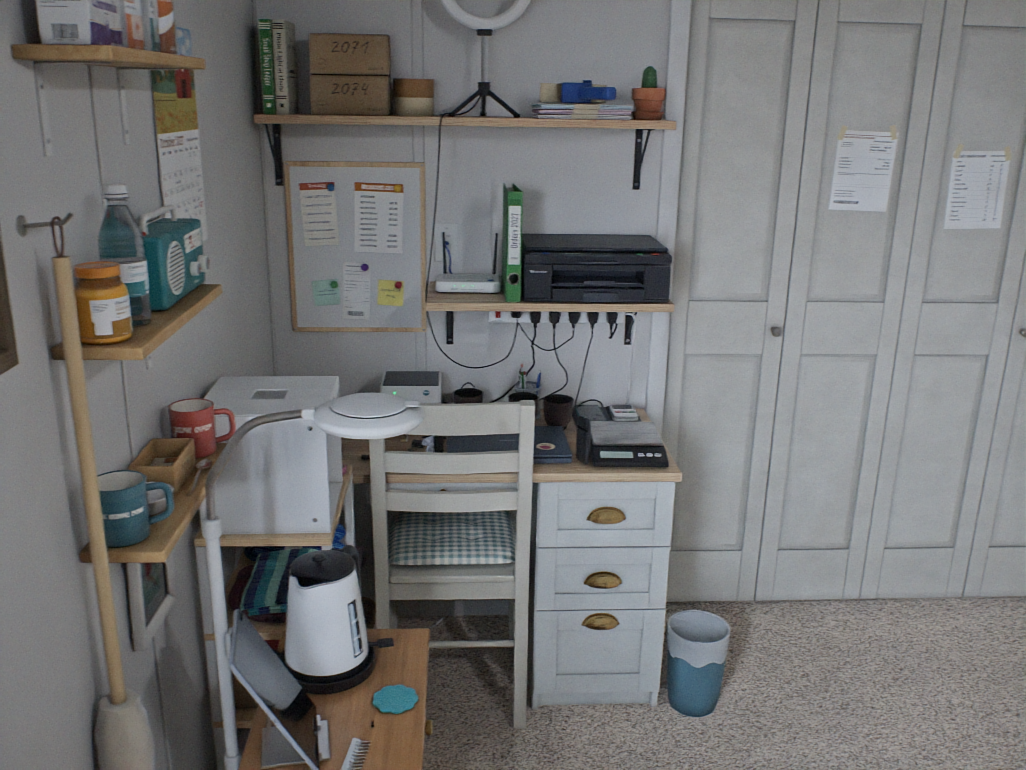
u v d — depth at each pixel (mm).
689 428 2987
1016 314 2926
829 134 2732
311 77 2400
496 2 2537
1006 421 3037
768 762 2434
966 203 2811
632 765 2424
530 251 2463
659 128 2456
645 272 2450
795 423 3007
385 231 2695
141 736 1389
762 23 2631
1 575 1118
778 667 2852
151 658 1669
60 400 1288
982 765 2432
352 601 1690
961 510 3129
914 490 3097
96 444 1417
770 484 3061
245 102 2406
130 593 1528
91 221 1396
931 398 2999
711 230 2796
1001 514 3143
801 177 2761
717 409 2972
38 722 1215
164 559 1358
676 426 2981
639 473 2395
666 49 2597
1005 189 2804
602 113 2457
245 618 1543
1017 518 3150
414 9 2527
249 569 2146
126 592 1544
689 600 3177
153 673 1679
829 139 2736
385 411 1438
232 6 2262
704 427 2988
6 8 1127
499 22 2435
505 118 2428
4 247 1126
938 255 2856
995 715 2638
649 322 2834
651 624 2545
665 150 2670
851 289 2875
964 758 2460
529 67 2592
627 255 2435
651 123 2451
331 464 2134
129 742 1370
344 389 2848
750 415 2988
